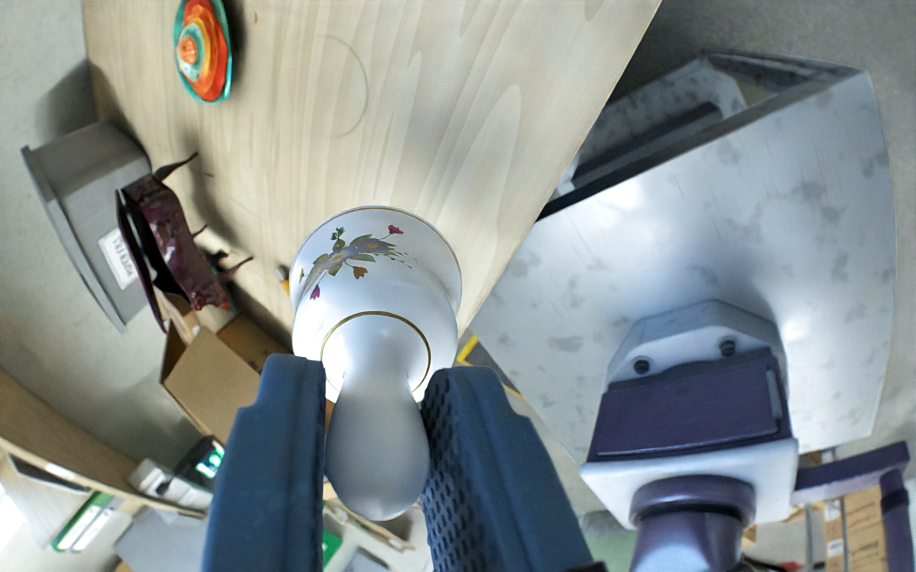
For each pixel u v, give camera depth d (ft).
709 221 0.910
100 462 1.775
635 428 0.987
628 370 1.204
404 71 0.546
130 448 2.836
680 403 0.937
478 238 0.683
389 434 0.204
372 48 0.542
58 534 1.145
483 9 0.432
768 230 0.814
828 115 0.542
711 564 0.554
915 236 1.526
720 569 0.532
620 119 2.415
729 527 0.612
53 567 1.672
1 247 1.029
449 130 0.578
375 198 0.743
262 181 0.889
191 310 1.960
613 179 1.073
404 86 0.563
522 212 0.608
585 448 1.864
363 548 6.004
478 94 0.518
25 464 0.890
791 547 4.944
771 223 0.798
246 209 1.004
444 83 0.531
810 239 0.741
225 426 1.125
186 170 1.065
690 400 0.918
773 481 0.624
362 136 0.663
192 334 2.063
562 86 0.454
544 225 1.208
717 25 1.913
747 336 0.890
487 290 0.752
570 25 0.396
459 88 0.526
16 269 1.170
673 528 0.693
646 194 0.974
